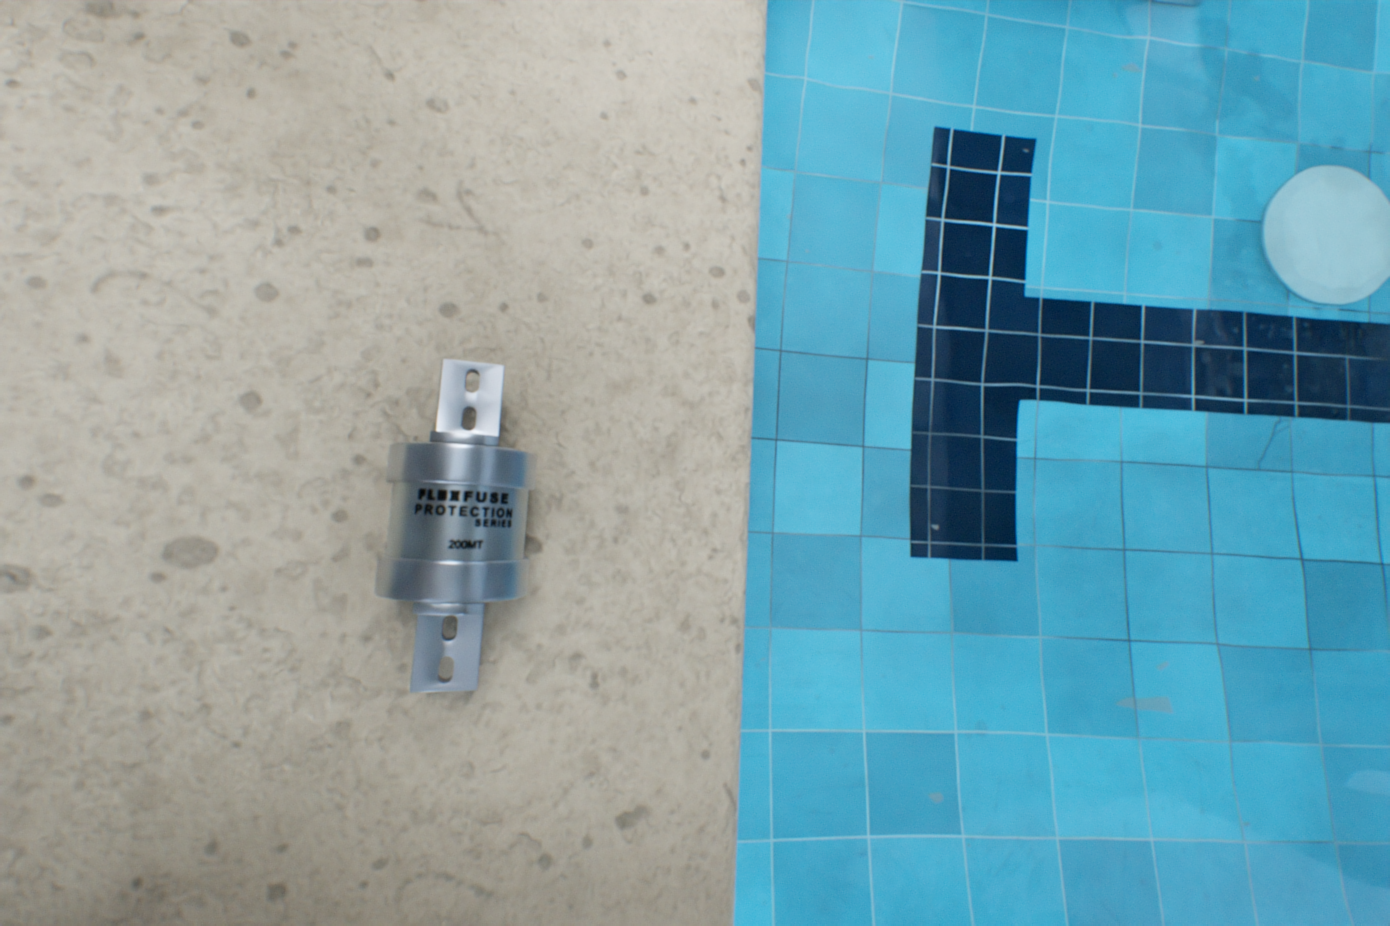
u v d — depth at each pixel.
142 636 0.122
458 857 0.134
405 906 0.130
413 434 0.141
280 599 0.130
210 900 0.121
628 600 0.151
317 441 0.135
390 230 0.144
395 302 0.143
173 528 0.126
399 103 0.148
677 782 0.149
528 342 0.151
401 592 0.113
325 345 0.138
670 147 0.168
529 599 0.144
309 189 0.140
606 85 0.164
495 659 0.140
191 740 0.123
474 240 0.150
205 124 0.136
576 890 0.140
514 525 0.123
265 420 0.133
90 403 0.124
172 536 0.126
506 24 0.158
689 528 0.157
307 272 0.138
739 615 0.160
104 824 0.117
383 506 0.137
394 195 0.146
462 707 0.137
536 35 0.160
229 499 0.129
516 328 0.150
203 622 0.125
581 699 0.145
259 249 0.136
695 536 0.157
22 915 0.113
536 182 0.156
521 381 0.149
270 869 0.124
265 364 0.134
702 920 0.147
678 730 0.150
